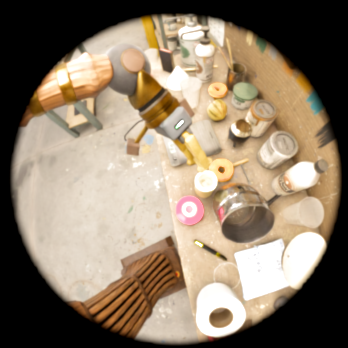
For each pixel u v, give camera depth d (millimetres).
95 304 458
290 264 359
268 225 402
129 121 1914
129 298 636
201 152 263
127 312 535
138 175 1663
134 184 1637
